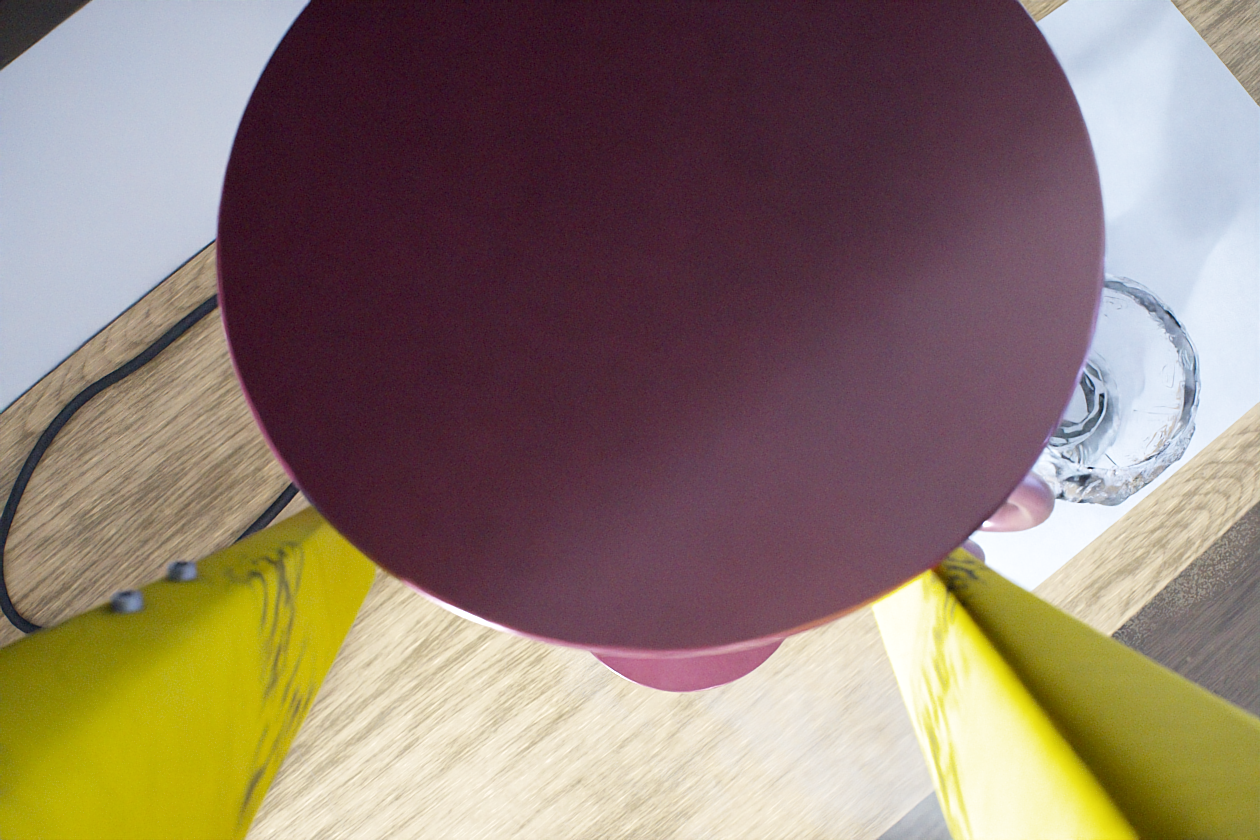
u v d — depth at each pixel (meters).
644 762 0.475
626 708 0.477
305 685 0.114
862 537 0.114
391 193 0.122
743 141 0.122
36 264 0.413
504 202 0.122
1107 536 0.490
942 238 0.119
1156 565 0.490
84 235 0.420
